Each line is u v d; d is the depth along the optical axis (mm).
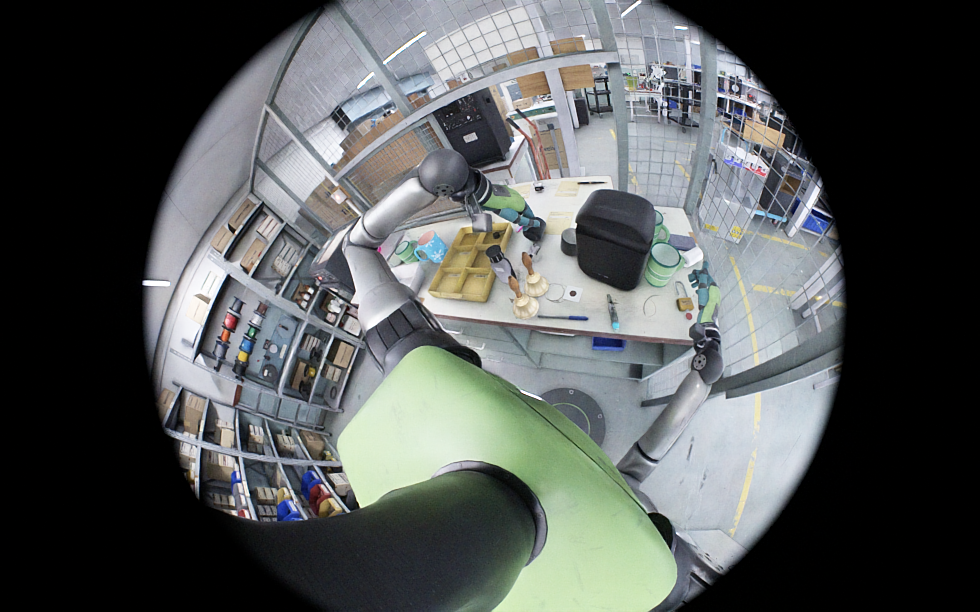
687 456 727
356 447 130
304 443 1456
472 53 323
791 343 536
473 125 1159
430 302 809
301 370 1643
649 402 890
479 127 1168
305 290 1690
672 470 731
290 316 1668
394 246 987
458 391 125
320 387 1997
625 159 518
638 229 329
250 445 881
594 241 444
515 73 348
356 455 127
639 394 1059
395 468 112
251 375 1181
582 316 544
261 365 1198
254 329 1101
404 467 110
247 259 1035
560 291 616
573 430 184
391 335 231
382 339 230
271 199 1232
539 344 1017
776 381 134
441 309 767
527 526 61
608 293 552
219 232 676
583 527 62
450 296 717
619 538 51
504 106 3085
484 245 799
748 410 618
